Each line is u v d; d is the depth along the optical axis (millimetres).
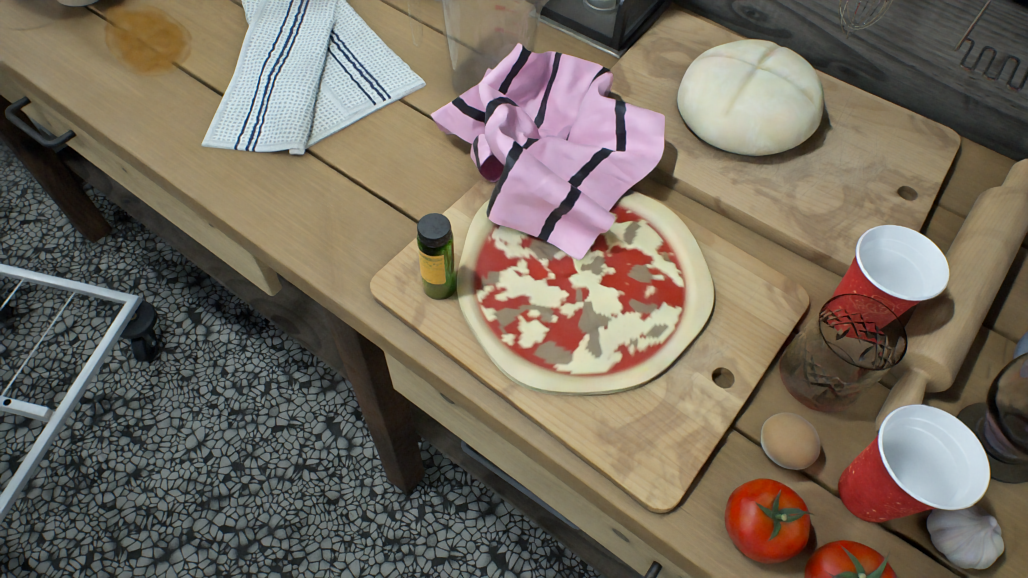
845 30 872
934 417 543
